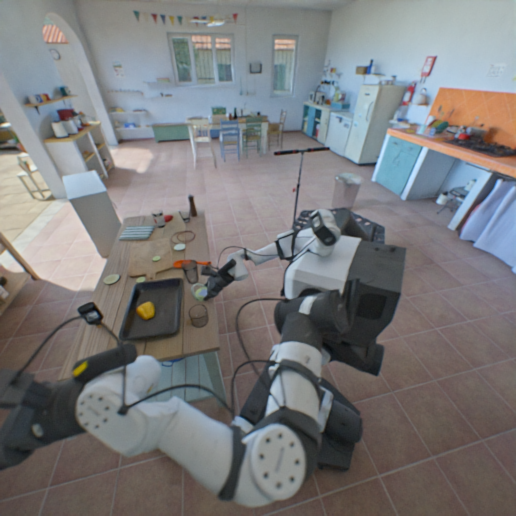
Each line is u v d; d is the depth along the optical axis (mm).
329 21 6341
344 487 1251
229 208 3711
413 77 4236
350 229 794
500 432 1438
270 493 291
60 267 2621
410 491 1239
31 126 3319
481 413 1517
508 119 3024
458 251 2847
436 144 3264
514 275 2520
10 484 1259
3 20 3082
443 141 3308
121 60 5916
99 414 317
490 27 3076
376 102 4414
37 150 3506
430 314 2124
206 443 329
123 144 6766
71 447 1382
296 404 382
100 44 5659
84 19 5355
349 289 590
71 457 1346
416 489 1244
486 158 2723
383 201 3904
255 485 309
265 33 6204
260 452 314
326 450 1240
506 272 2557
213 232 3174
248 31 6104
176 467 1313
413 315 2115
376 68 5040
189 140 7132
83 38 5450
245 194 4118
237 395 1601
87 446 1385
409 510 1186
